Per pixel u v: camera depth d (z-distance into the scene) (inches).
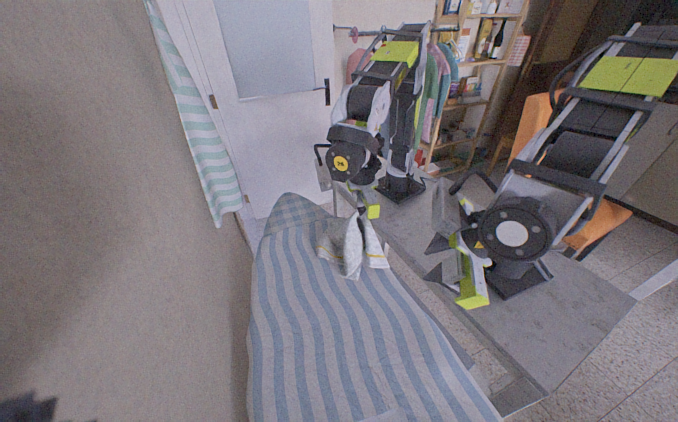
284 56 57.32
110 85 12.17
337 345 18.18
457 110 95.87
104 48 12.58
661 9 167.56
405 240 25.09
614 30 132.54
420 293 58.95
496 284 20.05
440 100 68.48
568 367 15.71
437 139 92.04
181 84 17.27
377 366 17.01
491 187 13.32
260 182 74.44
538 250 8.67
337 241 24.06
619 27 130.85
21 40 7.58
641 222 76.87
